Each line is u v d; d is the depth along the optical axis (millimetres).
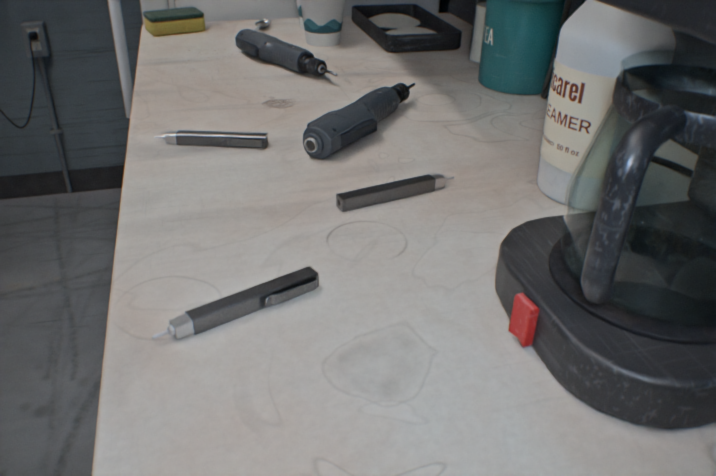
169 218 556
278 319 439
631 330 369
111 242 2253
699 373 341
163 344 414
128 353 406
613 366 347
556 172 582
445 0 1364
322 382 388
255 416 363
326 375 393
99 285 2030
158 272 485
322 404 372
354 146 700
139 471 328
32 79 2322
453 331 432
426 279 484
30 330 1831
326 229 545
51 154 2478
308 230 543
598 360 352
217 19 1242
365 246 523
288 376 392
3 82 2300
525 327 401
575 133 551
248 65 958
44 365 1708
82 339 1804
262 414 365
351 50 1042
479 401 377
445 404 374
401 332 430
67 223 2362
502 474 332
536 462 339
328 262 502
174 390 379
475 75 937
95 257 2169
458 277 487
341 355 409
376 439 351
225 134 688
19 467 1419
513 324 415
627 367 345
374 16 1186
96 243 2246
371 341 422
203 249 514
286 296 451
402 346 418
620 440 352
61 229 2324
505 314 449
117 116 2470
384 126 753
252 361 403
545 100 848
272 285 451
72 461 1439
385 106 748
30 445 1474
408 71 946
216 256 506
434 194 605
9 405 1579
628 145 299
